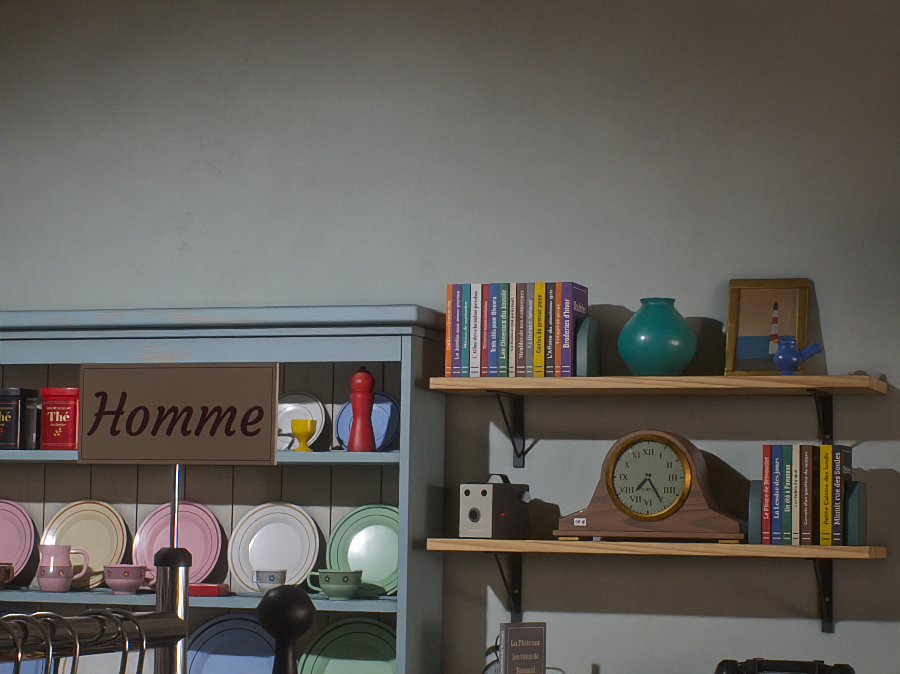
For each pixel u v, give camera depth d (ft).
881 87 14.325
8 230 16.206
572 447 14.768
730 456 14.437
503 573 14.513
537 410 14.863
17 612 15.781
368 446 14.581
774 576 14.287
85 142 16.069
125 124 15.981
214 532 15.326
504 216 15.043
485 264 15.057
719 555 13.681
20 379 15.960
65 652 4.728
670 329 14.066
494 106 15.128
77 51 16.148
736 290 14.447
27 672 15.681
